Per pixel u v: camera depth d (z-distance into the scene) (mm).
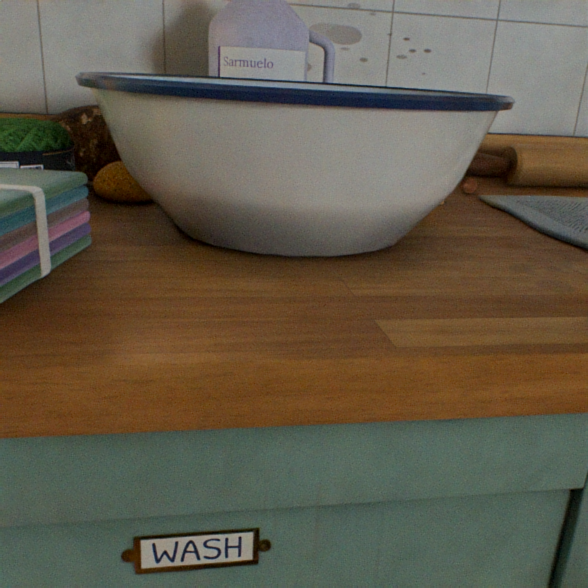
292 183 423
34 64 835
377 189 437
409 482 377
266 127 398
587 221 673
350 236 474
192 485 352
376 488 375
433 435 368
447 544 411
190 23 849
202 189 441
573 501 415
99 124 689
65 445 330
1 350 313
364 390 334
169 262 466
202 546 377
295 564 395
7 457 327
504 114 968
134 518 363
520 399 354
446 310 401
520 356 344
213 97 384
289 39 707
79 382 305
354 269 475
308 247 478
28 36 822
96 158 695
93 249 487
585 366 353
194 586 388
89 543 363
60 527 356
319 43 755
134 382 310
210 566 382
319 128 398
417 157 433
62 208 442
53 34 826
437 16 899
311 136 401
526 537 420
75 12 821
